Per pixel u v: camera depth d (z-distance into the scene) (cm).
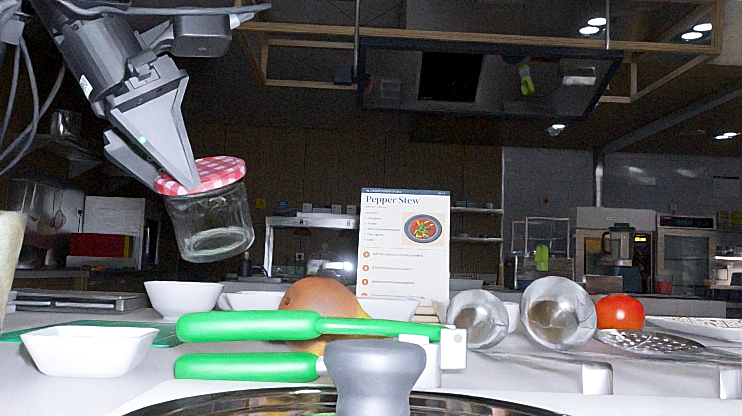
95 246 598.7
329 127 787.4
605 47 347.7
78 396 39.2
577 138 738.5
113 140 59.5
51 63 561.7
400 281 113.2
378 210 117.4
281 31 348.4
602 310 97.5
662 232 725.5
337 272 744.0
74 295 98.3
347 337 59.5
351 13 435.7
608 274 427.9
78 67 53.8
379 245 115.3
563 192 798.6
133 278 603.8
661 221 726.2
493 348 74.3
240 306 92.2
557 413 29.3
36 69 535.7
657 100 571.8
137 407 30.6
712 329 94.3
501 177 797.4
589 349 77.3
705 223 725.5
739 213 781.5
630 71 463.2
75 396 39.2
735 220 780.3
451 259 787.0
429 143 797.6
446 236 115.6
